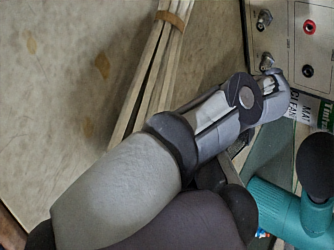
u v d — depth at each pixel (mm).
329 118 367
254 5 309
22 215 173
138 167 80
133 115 218
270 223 432
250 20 323
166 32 206
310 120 384
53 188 187
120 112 219
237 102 104
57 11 164
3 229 165
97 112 202
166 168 84
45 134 175
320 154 330
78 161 198
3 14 143
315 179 332
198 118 99
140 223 75
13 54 151
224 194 91
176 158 89
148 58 203
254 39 333
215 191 97
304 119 390
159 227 76
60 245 71
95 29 187
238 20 332
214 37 299
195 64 283
